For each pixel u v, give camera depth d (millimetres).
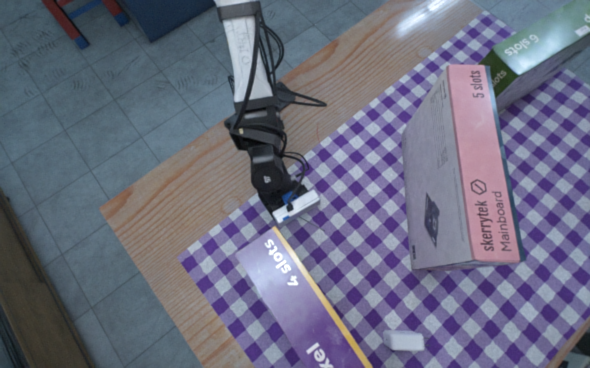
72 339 1263
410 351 648
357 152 795
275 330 663
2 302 1083
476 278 693
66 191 1566
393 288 688
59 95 1750
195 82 1770
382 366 640
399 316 670
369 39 916
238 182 775
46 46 1862
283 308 427
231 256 714
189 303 685
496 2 1942
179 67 1804
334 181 770
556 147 795
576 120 816
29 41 1875
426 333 659
